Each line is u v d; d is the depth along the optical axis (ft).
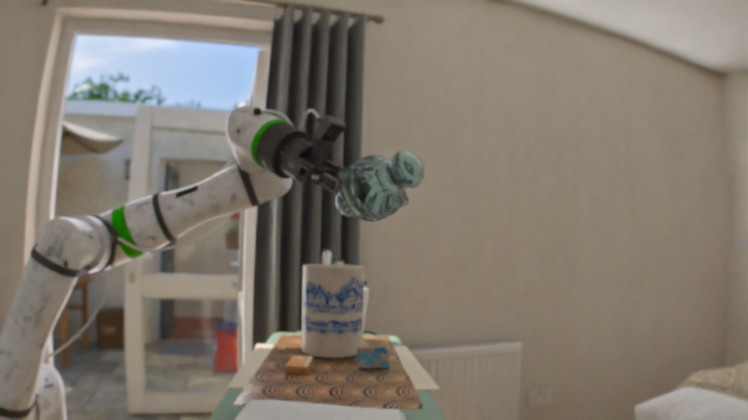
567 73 7.557
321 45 5.714
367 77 6.362
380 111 6.387
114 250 3.003
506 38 7.190
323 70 5.610
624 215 7.751
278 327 5.248
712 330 8.508
